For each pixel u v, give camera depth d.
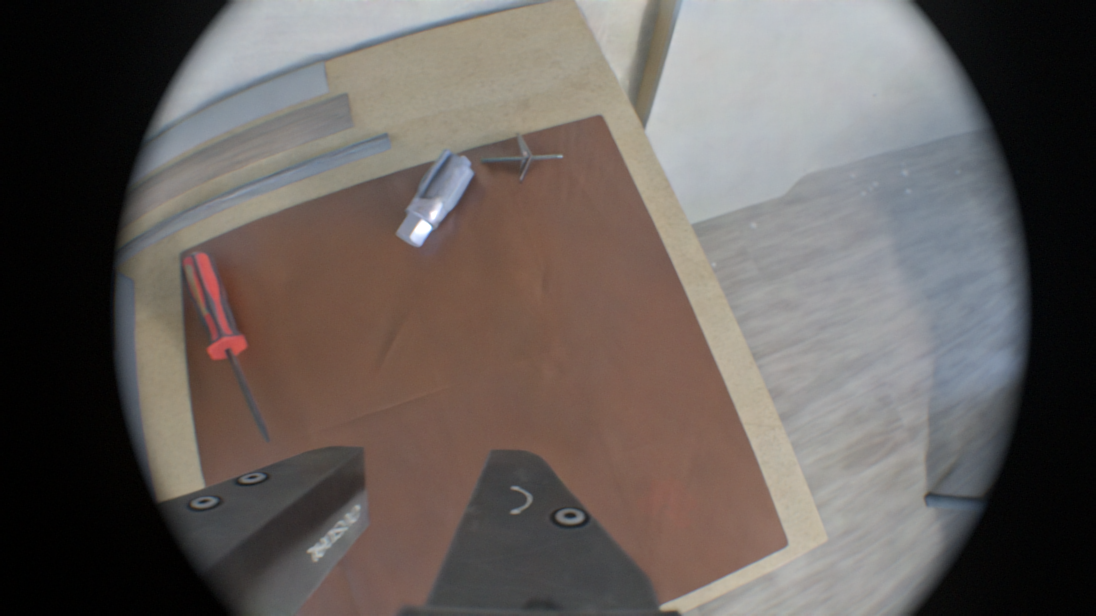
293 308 0.310
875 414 1.042
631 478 0.284
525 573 0.061
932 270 1.171
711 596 0.264
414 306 0.314
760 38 0.531
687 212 1.077
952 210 1.240
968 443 1.022
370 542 0.266
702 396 0.302
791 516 0.281
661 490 0.283
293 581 0.075
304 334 0.304
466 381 0.299
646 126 0.653
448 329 0.310
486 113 0.367
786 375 1.065
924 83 0.884
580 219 0.339
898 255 1.179
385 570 0.261
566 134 0.362
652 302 0.321
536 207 0.341
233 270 0.317
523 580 0.059
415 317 0.311
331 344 0.303
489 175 0.346
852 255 1.172
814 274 1.149
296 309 0.310
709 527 0.277
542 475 0.099
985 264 1.189
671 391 0.303
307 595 0.080
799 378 1.064
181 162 0.343
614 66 0.566
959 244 1.204
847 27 0.550
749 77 0.611
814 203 1.216
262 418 0.274
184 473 0.271
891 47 0.626
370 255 0.324
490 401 0.296
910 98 0.947
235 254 0.321
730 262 1.149
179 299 0.309
